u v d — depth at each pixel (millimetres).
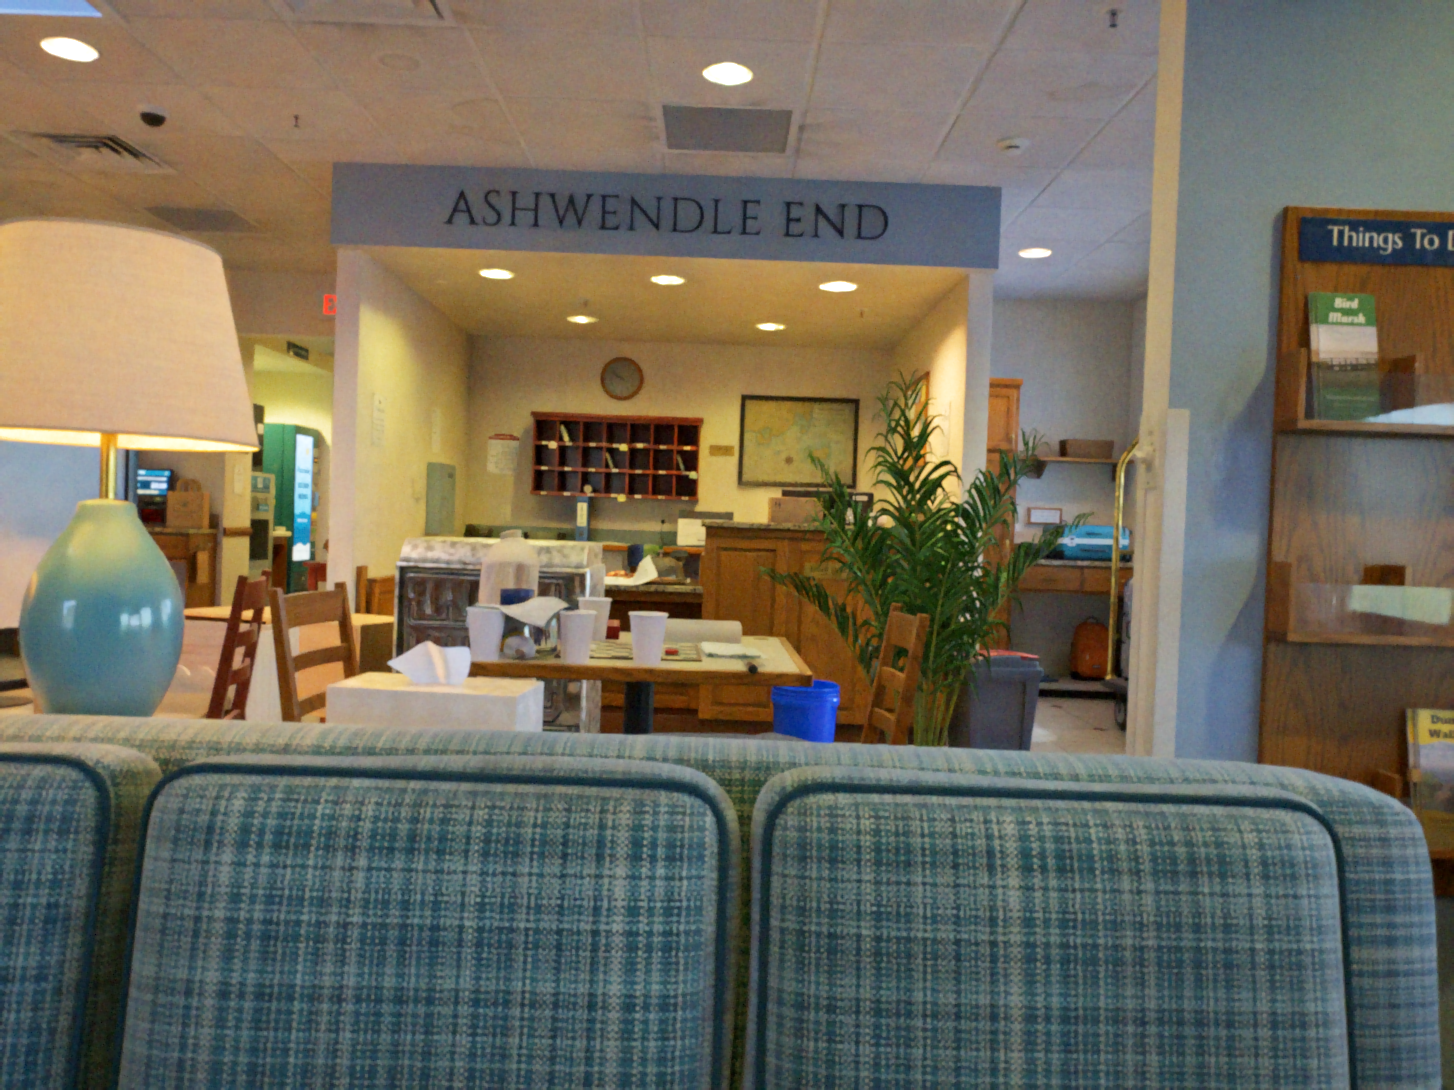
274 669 3809
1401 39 1966
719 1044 866
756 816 927
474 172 5391
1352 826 992
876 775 924
